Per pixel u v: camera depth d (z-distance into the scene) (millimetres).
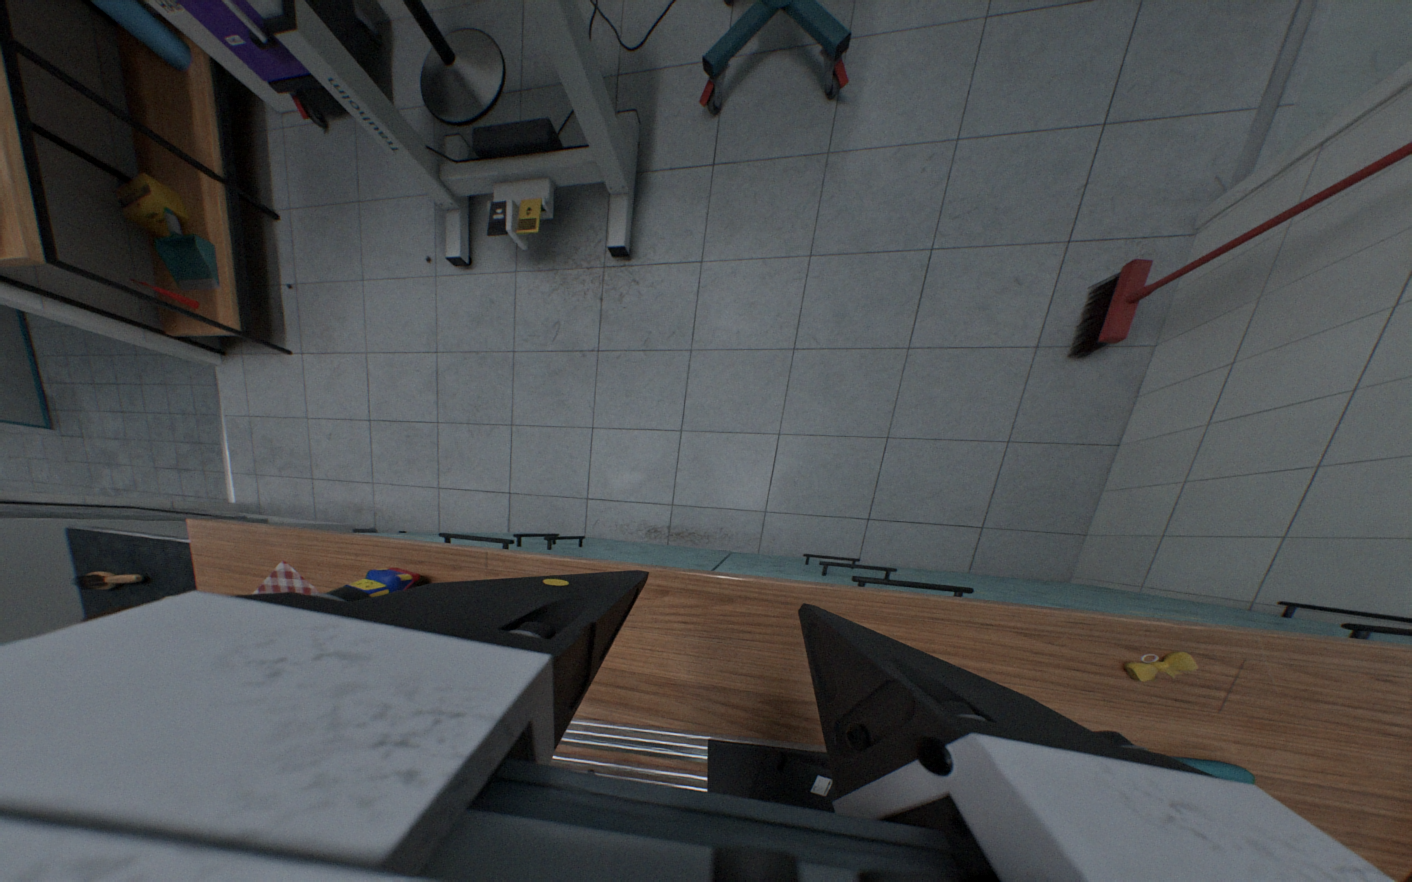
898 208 1000
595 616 54
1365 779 292
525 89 1134
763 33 991
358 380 1441
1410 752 283
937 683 57
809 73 986
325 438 1524
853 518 1166
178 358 1605
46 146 1133
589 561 398
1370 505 570
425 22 1021
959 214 976
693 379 1188
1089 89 884
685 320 1161
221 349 1549
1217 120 851
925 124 957
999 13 892
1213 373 807
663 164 1095
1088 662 317
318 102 1273
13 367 1733
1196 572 776
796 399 1137
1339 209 658
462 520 1461
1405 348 562
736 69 1017
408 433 1439
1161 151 879
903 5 924
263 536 485
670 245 1130
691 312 1153
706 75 1034
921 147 967
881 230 1017
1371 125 636
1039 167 928
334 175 1309
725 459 1213
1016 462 1051
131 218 1243
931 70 936
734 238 1092
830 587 351
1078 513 1043
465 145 1162
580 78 800
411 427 1431
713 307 1138
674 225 1118
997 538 1095
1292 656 287
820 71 981
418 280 1316
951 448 1077
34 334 1757
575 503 1350
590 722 423
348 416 1481
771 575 588
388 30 1183
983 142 941
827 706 70
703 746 376
